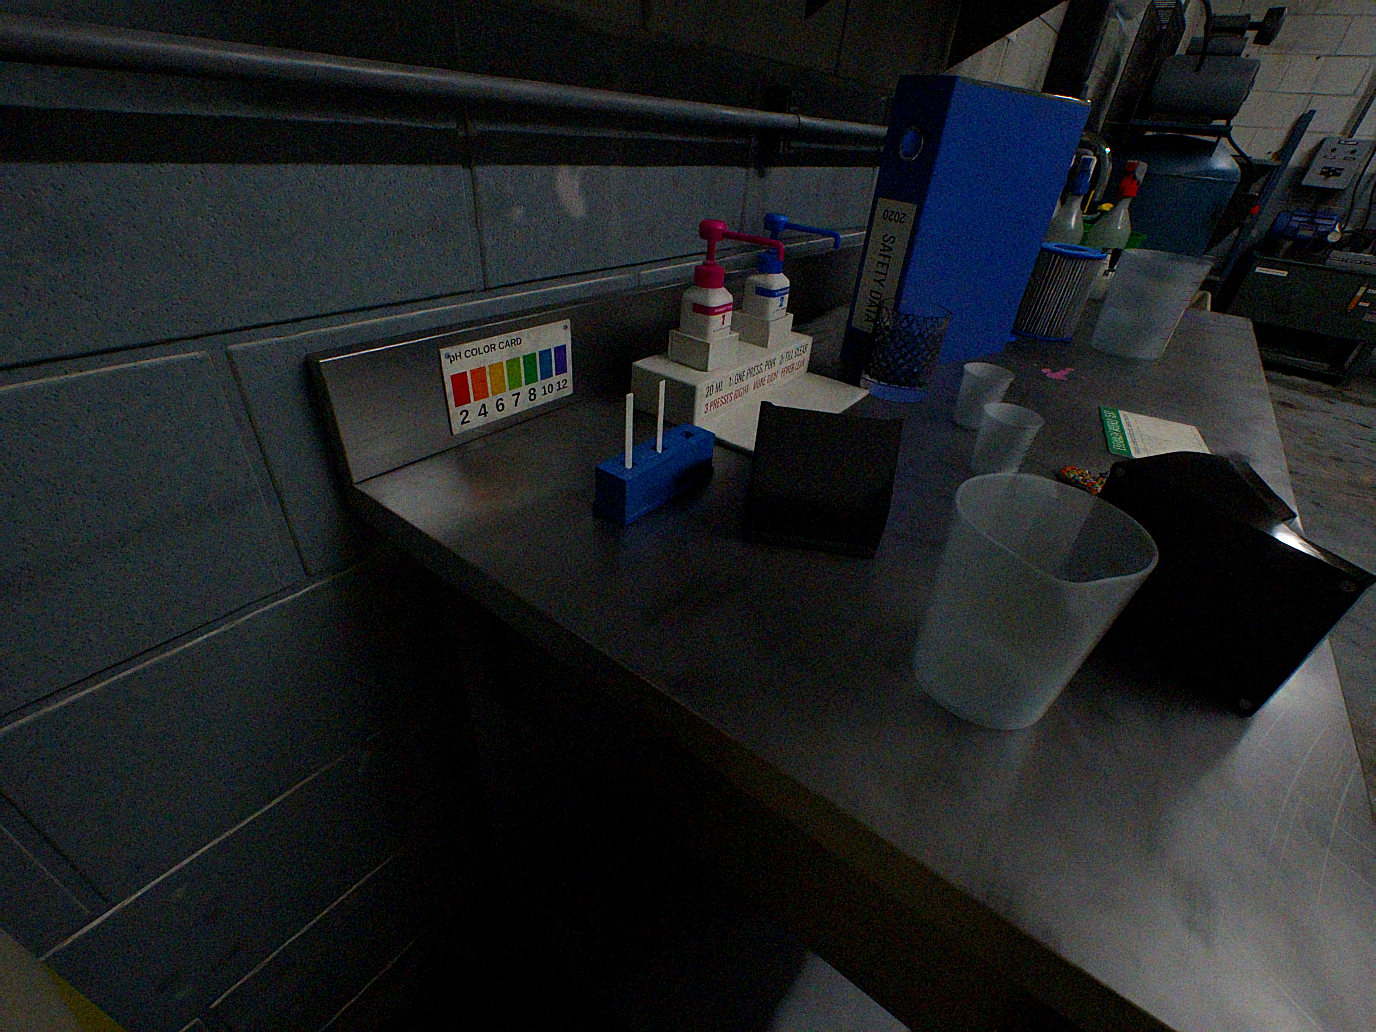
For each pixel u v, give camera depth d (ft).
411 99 1.390
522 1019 3.014
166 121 1.085
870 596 1.351
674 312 2.337
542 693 1.964
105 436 1.183
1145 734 1.090
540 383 1.914
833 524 1.408
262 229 1.258
